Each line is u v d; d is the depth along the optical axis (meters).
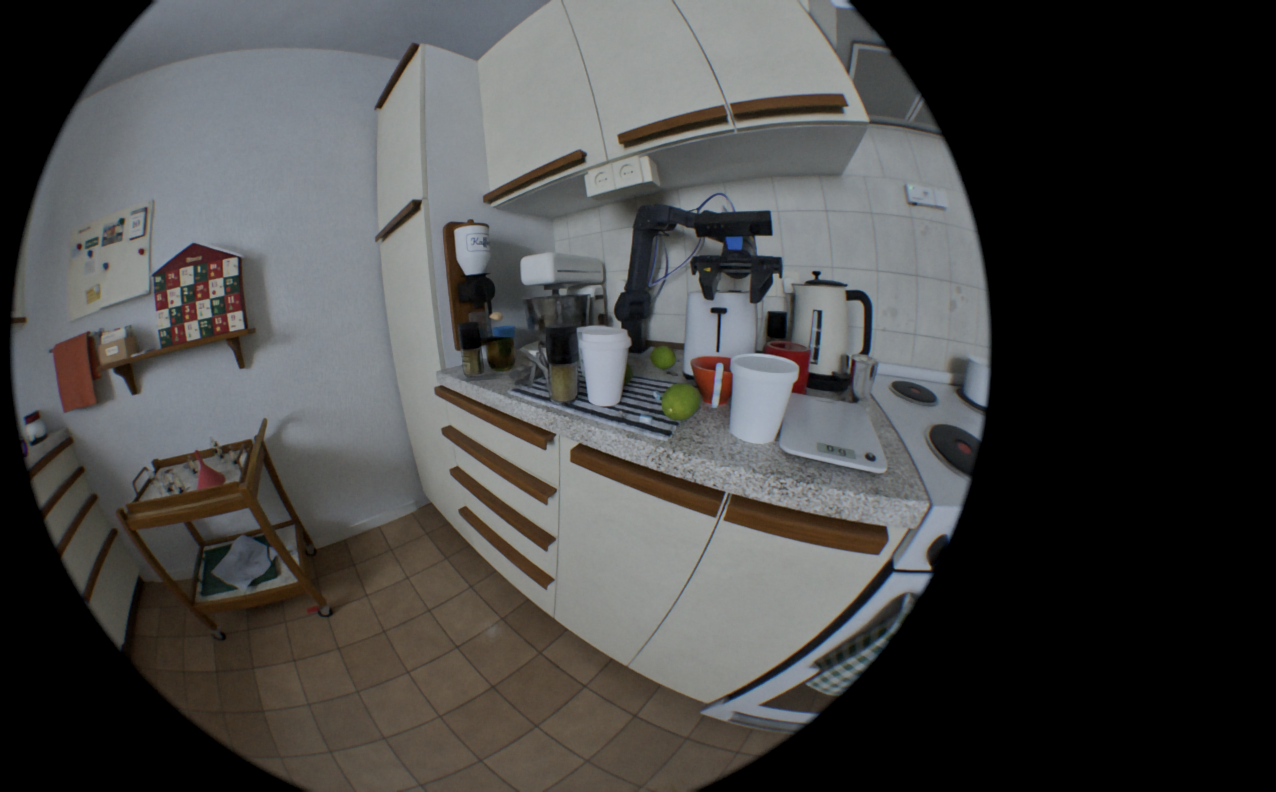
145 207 0.407
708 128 0.338
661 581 0.331
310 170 0.879
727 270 0.329
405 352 1.057
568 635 0.602
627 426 0.373
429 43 0.892
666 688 0.298
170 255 0.550
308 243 0.938
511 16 0.747
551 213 0.994
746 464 0.230
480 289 0.754
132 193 0.339
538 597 0.664
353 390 1.124
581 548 0.481
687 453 0.285
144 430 0.485
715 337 0.449
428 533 1.170
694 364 0.436
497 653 0.558
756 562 0.204
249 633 0.395
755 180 0.476
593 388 0.452
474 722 0.293
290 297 0.920
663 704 0.244
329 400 1.056
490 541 0.745
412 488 1.335
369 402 1.174
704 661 0.223
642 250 0.663
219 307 0.683
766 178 0.448
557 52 0.508
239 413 0.801
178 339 0.576
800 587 0.135
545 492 0.504
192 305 0.607
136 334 0.471
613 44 0.391
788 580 0.155
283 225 0.857
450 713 0.322
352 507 1.124
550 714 0.311
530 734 0.245
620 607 0.407
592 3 0.358
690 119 0.336
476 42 0.932
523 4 0.663
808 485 0.157
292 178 0.838
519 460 0.594
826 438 0.185
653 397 0.455
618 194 0.600
